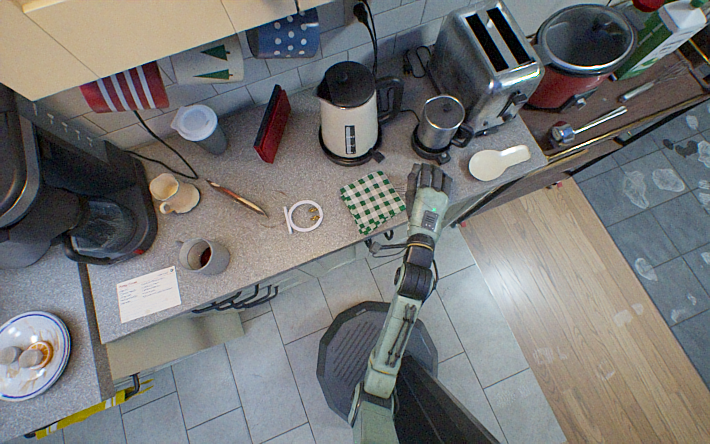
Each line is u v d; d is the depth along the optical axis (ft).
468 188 2.550
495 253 5.398
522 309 5.153
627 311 5.119
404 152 2.642
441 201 2.090
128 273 2.415
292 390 4.896
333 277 5.336
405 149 2.649
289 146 2.673
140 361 2.684
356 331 4.297
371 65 2.930
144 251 2.408
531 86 2.178
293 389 4.899
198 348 3.632
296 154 2.653
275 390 4.900
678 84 3.204
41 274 2.423
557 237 5.453
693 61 3.611
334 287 5.293
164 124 2.590
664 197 5.610
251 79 2.507
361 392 2.158
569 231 5.477
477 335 5.061
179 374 4.981
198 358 5.038
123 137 2.548
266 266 2.412
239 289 2.397
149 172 2.631
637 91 3.101
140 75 1.306
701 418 4.709
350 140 2.283
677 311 5.107
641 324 5.065
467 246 5.439
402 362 3.990
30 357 2.203
